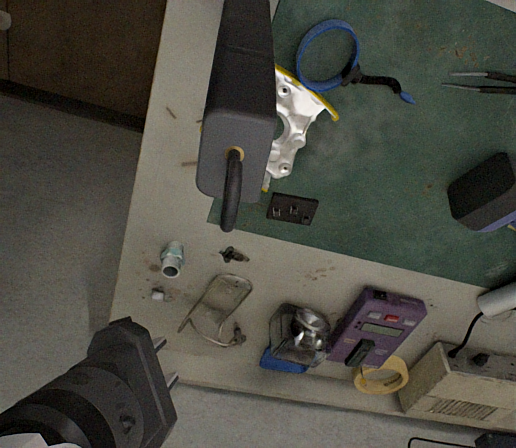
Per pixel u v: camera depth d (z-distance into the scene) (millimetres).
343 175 570
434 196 596
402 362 842
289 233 632
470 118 522
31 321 808
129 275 684
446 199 599
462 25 455
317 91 476
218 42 281
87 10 1173
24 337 784
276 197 581
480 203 521
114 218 1053
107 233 1013
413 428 907
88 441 299
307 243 646
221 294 717
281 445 794
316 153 549
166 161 554
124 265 670
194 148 543
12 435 284
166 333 780
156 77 485
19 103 1246
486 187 526
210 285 675
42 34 1209
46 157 1126
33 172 1075
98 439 307
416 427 911
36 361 761
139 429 356
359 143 541
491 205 515
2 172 1043
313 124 523
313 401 843
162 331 776
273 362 835
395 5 441
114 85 1306
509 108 515
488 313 707
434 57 475
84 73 1281
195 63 476
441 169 568
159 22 1197
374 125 526
